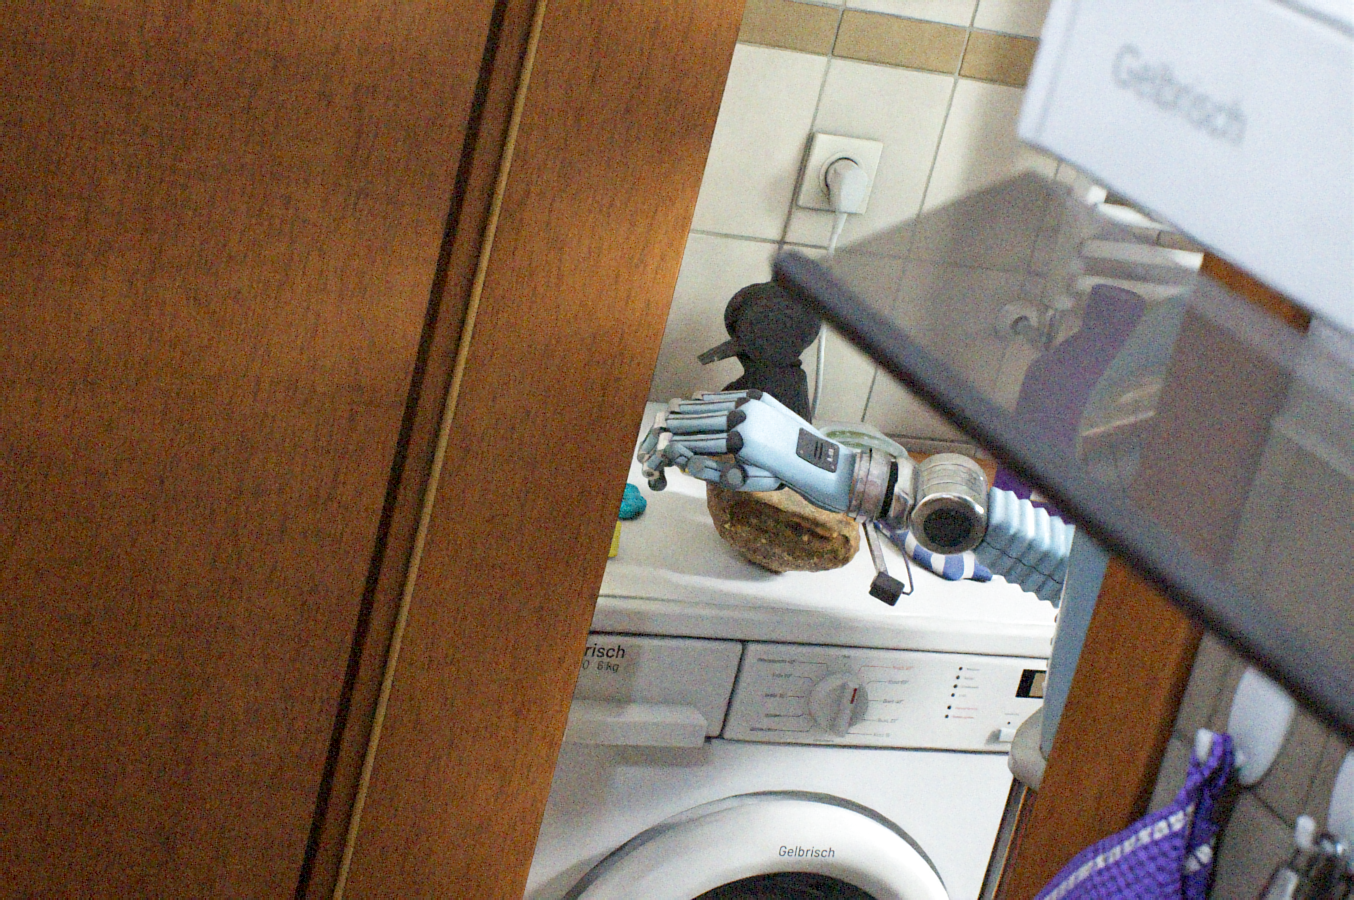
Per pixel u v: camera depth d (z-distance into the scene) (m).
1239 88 0.691
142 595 2.159
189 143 2.043
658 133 2.192
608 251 2.213
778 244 3.169
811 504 2.581
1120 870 1.320
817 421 3.178
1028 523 2.591
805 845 2.677
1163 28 0.720
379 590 2.263
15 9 1.968
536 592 2.304
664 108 2.186
